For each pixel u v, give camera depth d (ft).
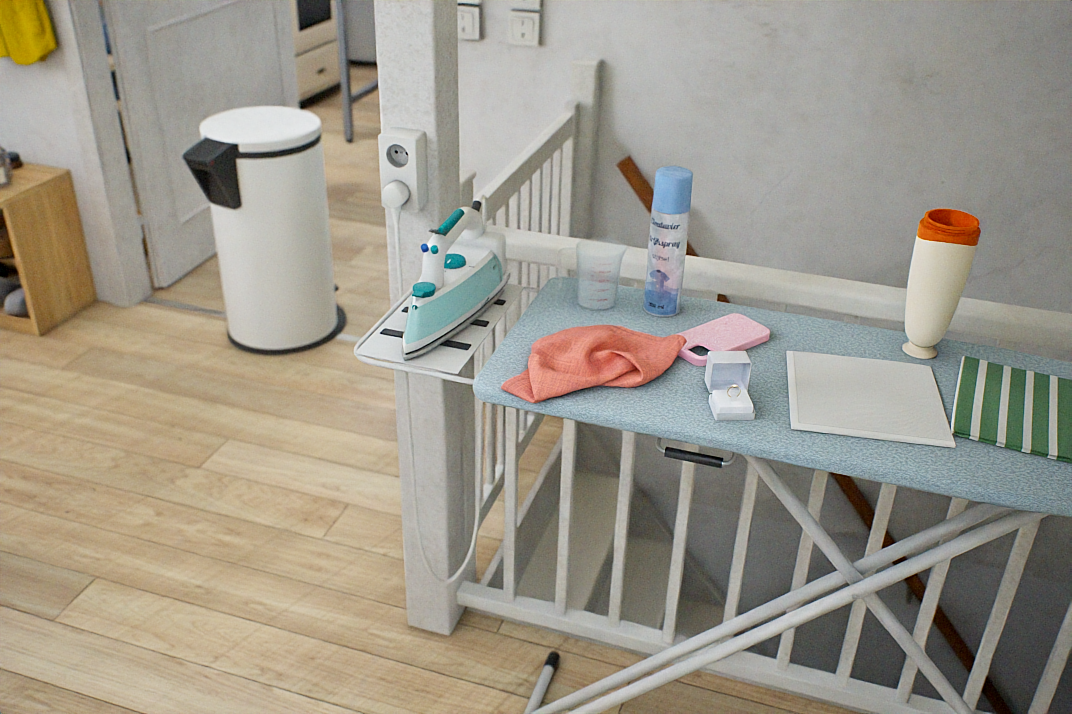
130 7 10.351
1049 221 7.845
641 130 8.537
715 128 8.330
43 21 9.722
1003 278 8.162
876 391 4.504
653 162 8.636
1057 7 7.153
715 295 5.457
